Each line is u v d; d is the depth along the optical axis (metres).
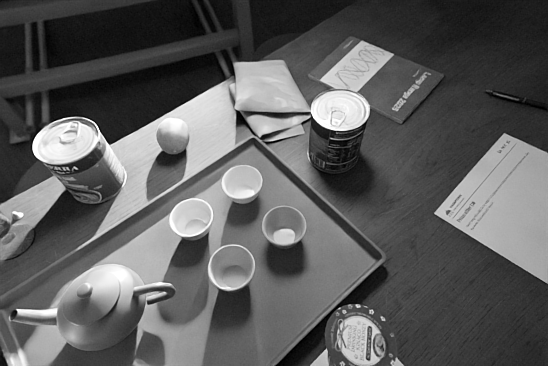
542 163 0.656
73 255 0.583
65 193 0.666
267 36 2.055
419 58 0.812
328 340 0.414
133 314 0.493
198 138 0.721
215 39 1.687
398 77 0.774
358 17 0.898
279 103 0.725
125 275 0.510
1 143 1.713
